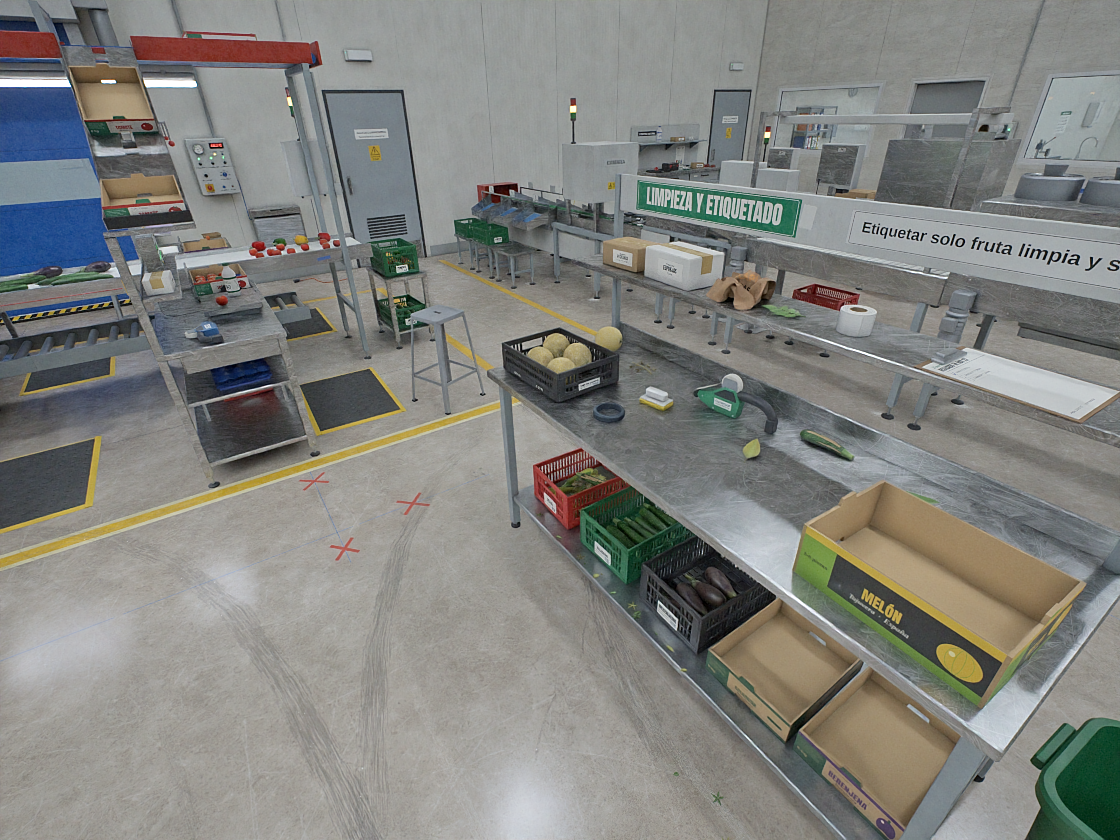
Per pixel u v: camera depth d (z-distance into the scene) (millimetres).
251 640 2137
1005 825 1535
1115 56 6295
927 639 1011
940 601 1162
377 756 1739
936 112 7929
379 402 3874
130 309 5968
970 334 4785
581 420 1887
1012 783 1629
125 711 1890
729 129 10083
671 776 1667
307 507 2860
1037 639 969
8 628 2214
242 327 2990
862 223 1467
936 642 997
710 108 9657
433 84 6996
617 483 2420
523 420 3620
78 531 2731
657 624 1922
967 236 1277
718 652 1766
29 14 4654
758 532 1370
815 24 8903
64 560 2552
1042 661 1038
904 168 5279
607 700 1887
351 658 2056
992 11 7064
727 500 1484
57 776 1707
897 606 1046
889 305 5522
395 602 2288
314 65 3776
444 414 3716
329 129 6553
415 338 4998
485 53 7197
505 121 7707
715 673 1727
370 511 2820
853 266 3433
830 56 8854
